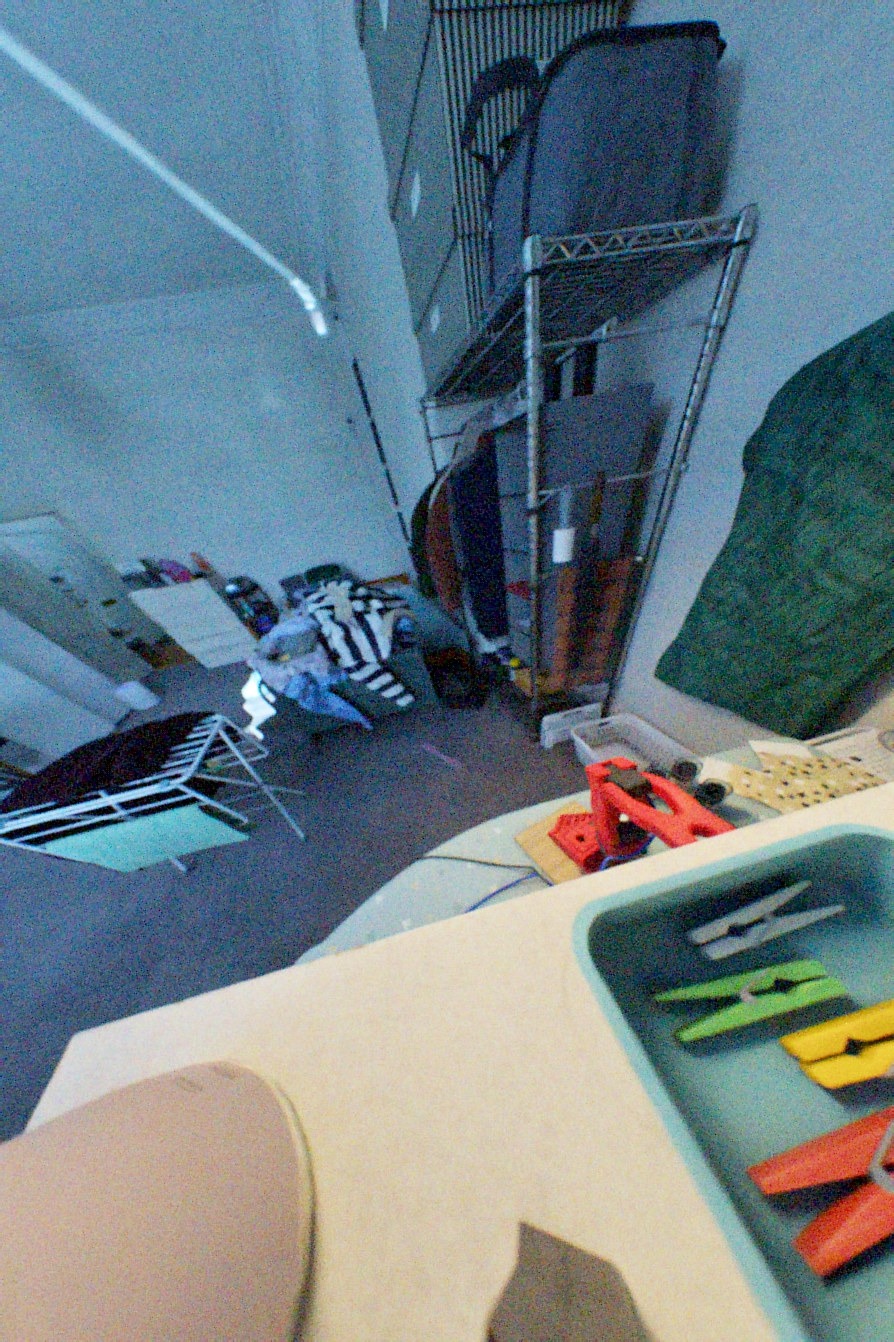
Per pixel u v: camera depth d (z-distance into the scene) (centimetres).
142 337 207.7
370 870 122.0
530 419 67.6
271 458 265.4
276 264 183.5
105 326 199.4
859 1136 9.6
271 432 254.2
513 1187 10.4
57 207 133.1
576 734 143.9
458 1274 9.4
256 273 187.0
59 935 120.9
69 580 385.6
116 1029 15.7
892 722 66.4
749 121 52.6
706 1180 7.4
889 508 50.2
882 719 67.7
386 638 143.5
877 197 45.3
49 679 231.8
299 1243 9.7
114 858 101.0
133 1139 9.0
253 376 231.0
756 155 53.3
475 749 169.1
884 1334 7.2
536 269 52.8
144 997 99.3
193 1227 8.1
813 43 45.0
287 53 101.2
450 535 128.0
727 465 74.7
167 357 216.1
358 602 136.2
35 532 368.3
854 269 49.2
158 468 253.8
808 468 57.1
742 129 53.5
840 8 42.4
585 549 81.5
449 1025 13.8
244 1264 8.3
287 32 96.8
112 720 264.8
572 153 47.9
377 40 69.1
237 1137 10.1
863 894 14.4
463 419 131.3
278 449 262.4
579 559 97.1
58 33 90.2
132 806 127.4
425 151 68.9
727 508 78.3
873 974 12.9
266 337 219.8
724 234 58.2
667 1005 13.1
